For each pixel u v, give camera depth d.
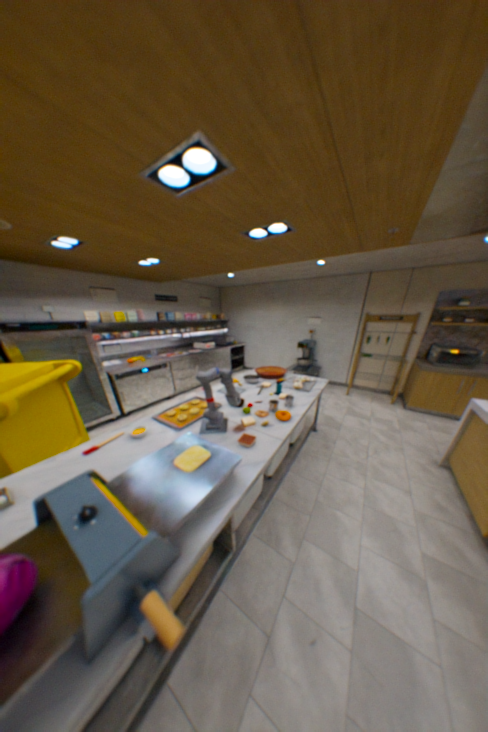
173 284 3.409
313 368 3.598
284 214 1.035
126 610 0.421
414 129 0.560
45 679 0.360
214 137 0.584
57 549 0.485
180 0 0.329
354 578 0.988
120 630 0.415
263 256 1.784
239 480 0.790
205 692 0.691
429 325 2.666
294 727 0.632
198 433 1.103
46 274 2.121
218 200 0.907
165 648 0.682
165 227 1.187
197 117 0.525
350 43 0.382
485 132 0.570
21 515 0.654
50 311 2.209
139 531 0.474
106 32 0.367
